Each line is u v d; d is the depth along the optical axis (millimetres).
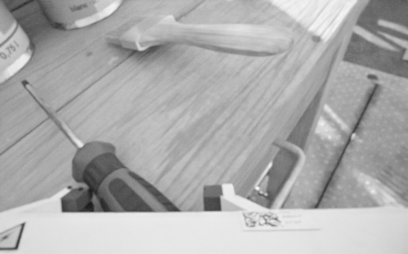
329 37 215
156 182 151
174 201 141
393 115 1056
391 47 1337
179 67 224
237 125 169
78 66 257
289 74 193
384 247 55
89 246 64
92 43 285
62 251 63
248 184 275
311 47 210
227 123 172
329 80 432
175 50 244
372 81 1203
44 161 179
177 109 190
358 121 1133
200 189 143
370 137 1008
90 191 134
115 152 157
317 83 361
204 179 147
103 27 307
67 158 177
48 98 229
